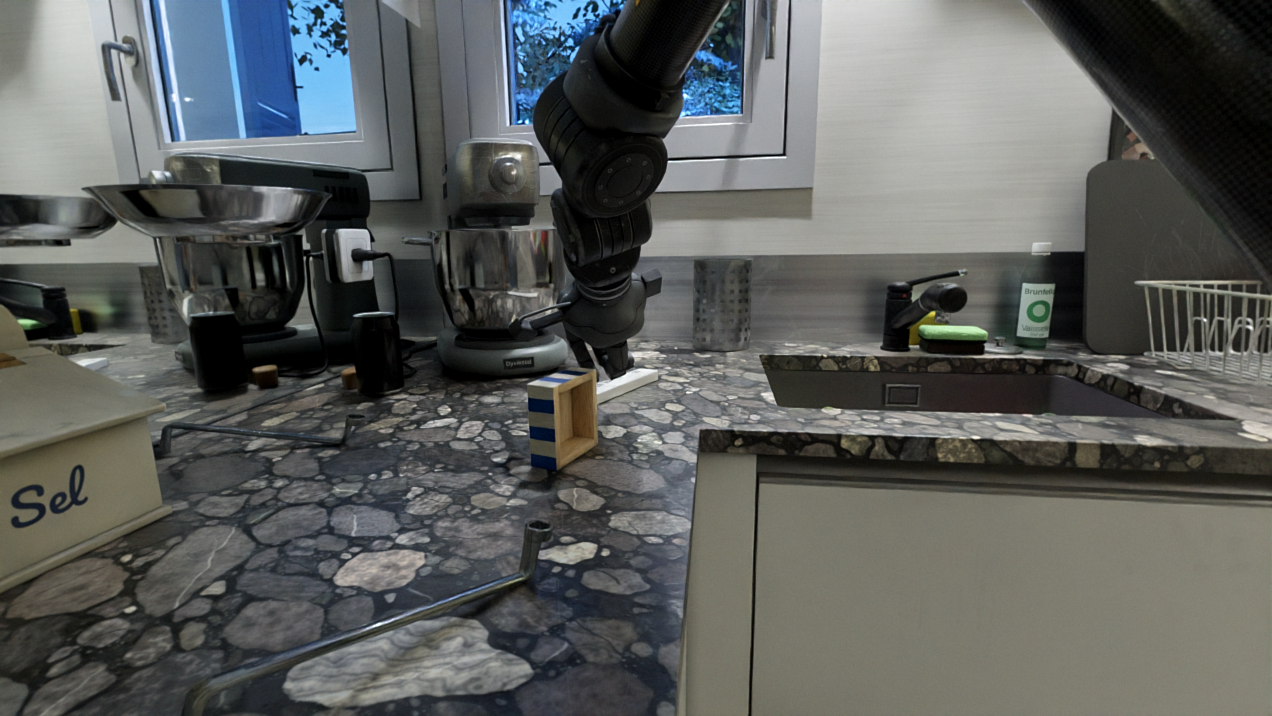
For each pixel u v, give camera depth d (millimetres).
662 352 1153
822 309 1229
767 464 748
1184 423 678
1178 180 188
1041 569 673
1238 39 159
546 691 291
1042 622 685
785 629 739
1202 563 644
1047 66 1083
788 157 1177
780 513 710
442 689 293
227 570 404
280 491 532
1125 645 675
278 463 600
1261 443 611
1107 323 1060
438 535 447
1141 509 643
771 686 758
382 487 537
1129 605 665
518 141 917
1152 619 664
